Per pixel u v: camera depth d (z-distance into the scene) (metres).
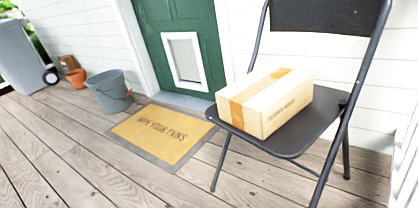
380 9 0.568
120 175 1.255
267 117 0.580
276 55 1.093
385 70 0.853
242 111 0.615
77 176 1.325
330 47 0.927
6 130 2.084
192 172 1.162
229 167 1.139
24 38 2.646
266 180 1.027
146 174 1.219
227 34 1.170
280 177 1.025
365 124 1.005
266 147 0.583
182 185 1.103
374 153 1.028
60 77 3.240
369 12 0.610
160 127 1.563
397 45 0.792
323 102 0.695
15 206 1.221
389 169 0.945
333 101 0.688
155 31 1.699
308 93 0.679
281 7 0.807
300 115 0.665
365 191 0.887
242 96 0.633
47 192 1.262
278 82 0.658
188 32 1.483
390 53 0.816
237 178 1.070
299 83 0.631
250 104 0.593
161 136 1.470
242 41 1.169
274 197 0.947
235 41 1.196
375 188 0.889
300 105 0.672
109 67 2.296
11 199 1.275
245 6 1.059
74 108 2.185
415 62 0.786
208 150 1.278
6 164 1.594
